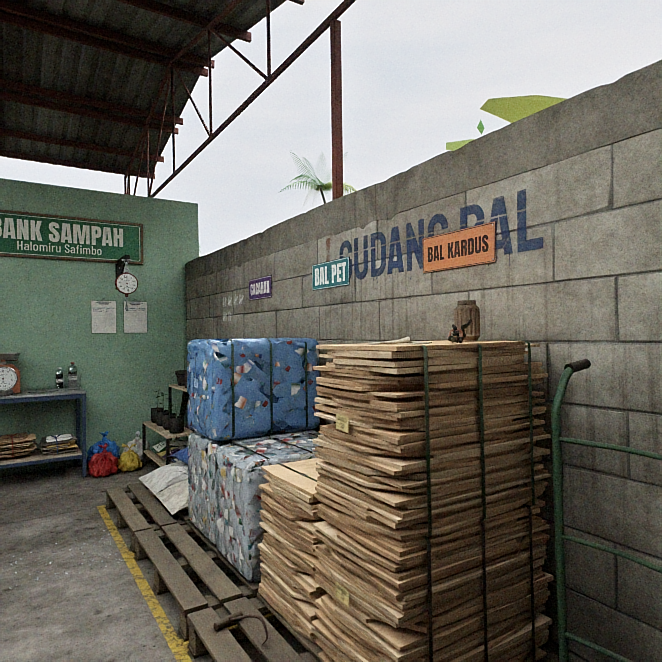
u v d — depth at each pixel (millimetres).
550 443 1847
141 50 6159
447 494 1534
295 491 1947
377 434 1521
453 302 2241
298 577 1955
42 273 4909
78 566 2835
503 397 1666
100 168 8504
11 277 4779
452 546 1522
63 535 3280
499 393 1659
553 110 1830
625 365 1623
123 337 5279
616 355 1647
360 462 1577
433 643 1486
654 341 1553
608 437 1671
